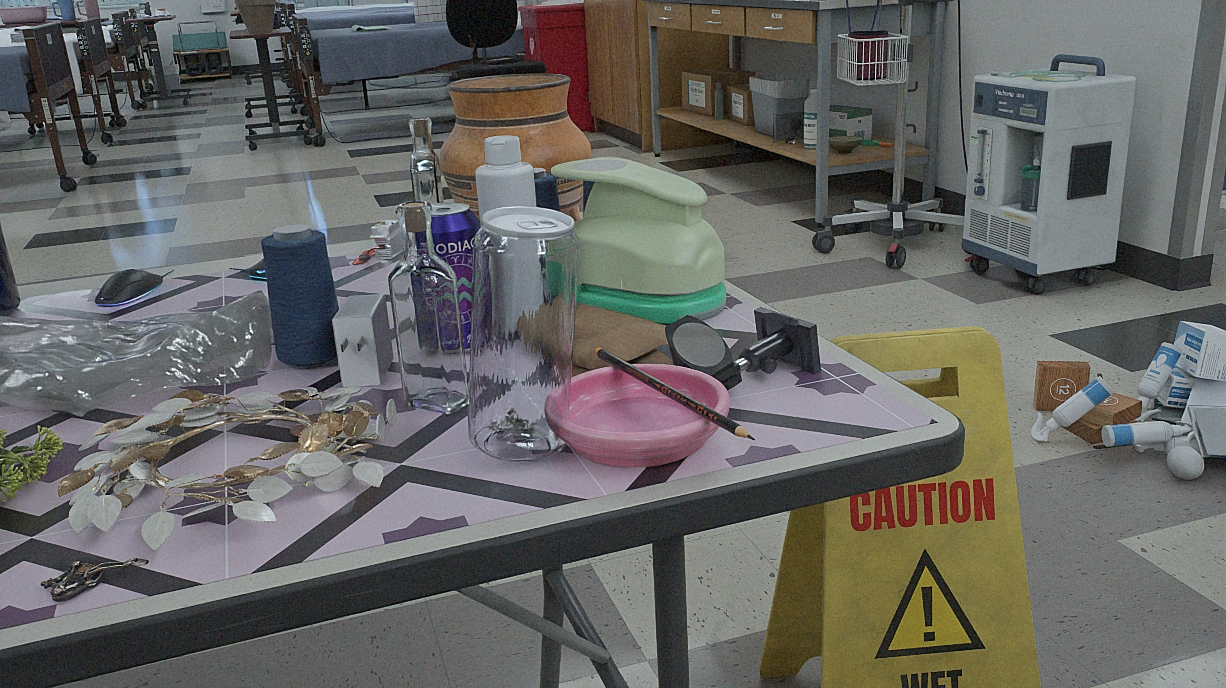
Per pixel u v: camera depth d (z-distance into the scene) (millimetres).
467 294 862
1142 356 2721
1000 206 3278
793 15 4036
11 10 7835
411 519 621
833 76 4907
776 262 3717
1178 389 2348
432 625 1774
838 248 3845
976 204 3381
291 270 831
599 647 1114
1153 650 1615
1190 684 1539
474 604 1825
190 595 558
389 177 5644
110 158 6766
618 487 644
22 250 4497
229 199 5306
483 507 630
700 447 686
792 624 1530
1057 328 2946
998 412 1240
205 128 7904
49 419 796
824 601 1245
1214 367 2270
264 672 1679
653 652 1673
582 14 6556
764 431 708
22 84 5496
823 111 3981
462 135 1124
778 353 798
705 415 657
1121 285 3271
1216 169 3098
